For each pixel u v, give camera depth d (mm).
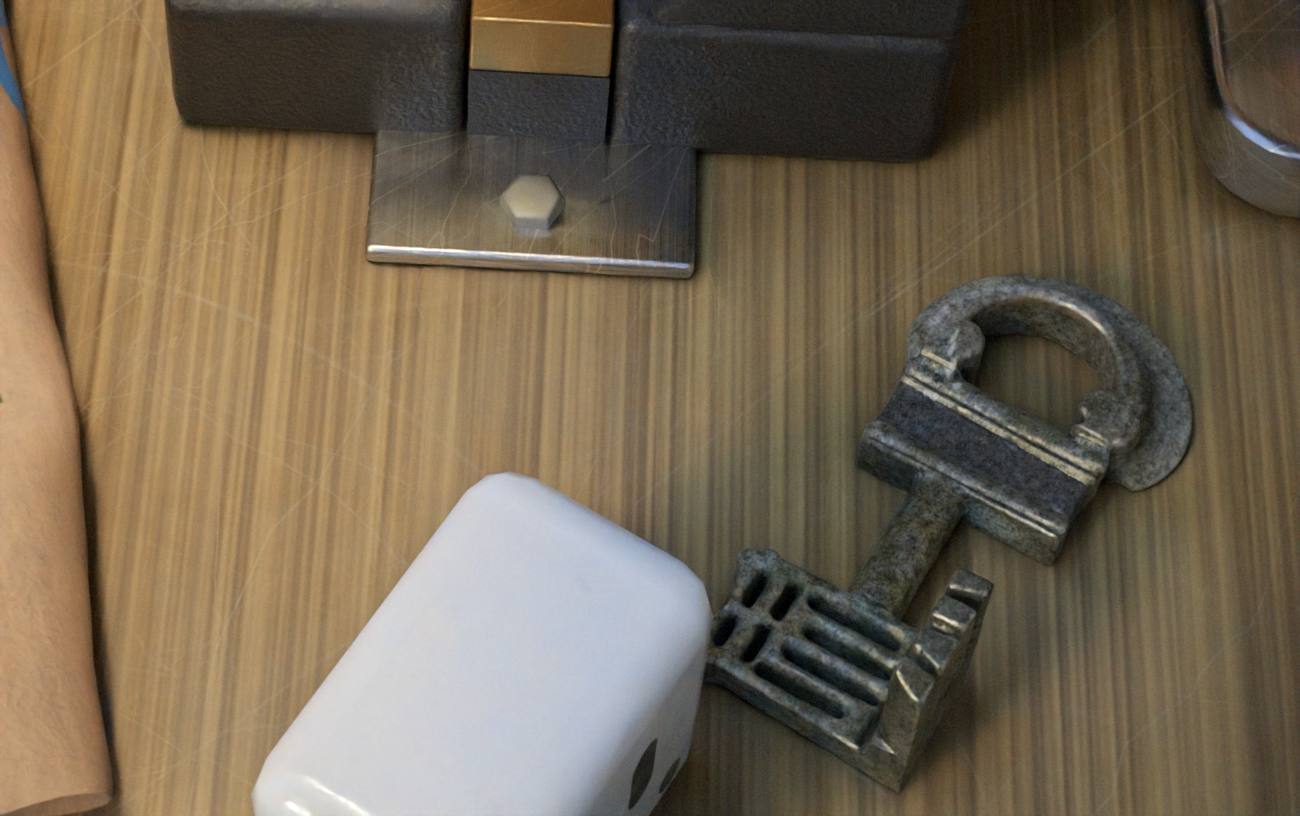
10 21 420
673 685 338
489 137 411
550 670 332
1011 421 388
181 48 399
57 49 418
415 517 386
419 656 332
